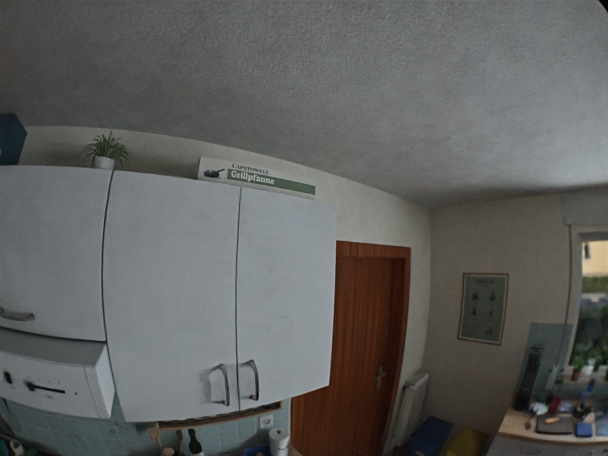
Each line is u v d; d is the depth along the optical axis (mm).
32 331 296
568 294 839
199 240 590
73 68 309
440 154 907
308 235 784
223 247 626
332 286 833
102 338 423
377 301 1647
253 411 908
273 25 359
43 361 235
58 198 371
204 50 414
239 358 629
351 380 1486
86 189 419
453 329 1678
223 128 813
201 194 596
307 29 371
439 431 1361
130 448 598
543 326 994
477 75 393
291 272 742
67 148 572
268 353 682
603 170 428
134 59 380
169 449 569
